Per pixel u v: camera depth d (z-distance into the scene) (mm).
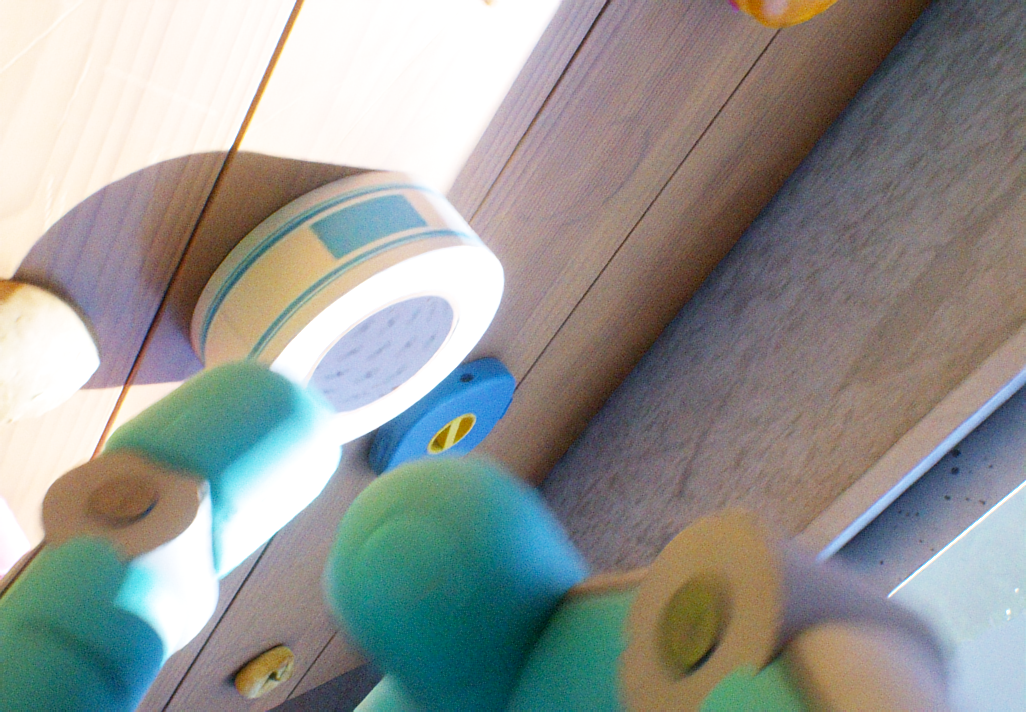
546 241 626
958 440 790
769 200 801
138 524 140
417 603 113
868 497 781
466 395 671
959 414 732
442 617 113
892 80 757
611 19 499
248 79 387
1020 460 791
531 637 120
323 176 454
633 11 505
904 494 848
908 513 849
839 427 819
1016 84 709
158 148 385
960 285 749
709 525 104
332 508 727
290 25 381
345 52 407
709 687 94
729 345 866
